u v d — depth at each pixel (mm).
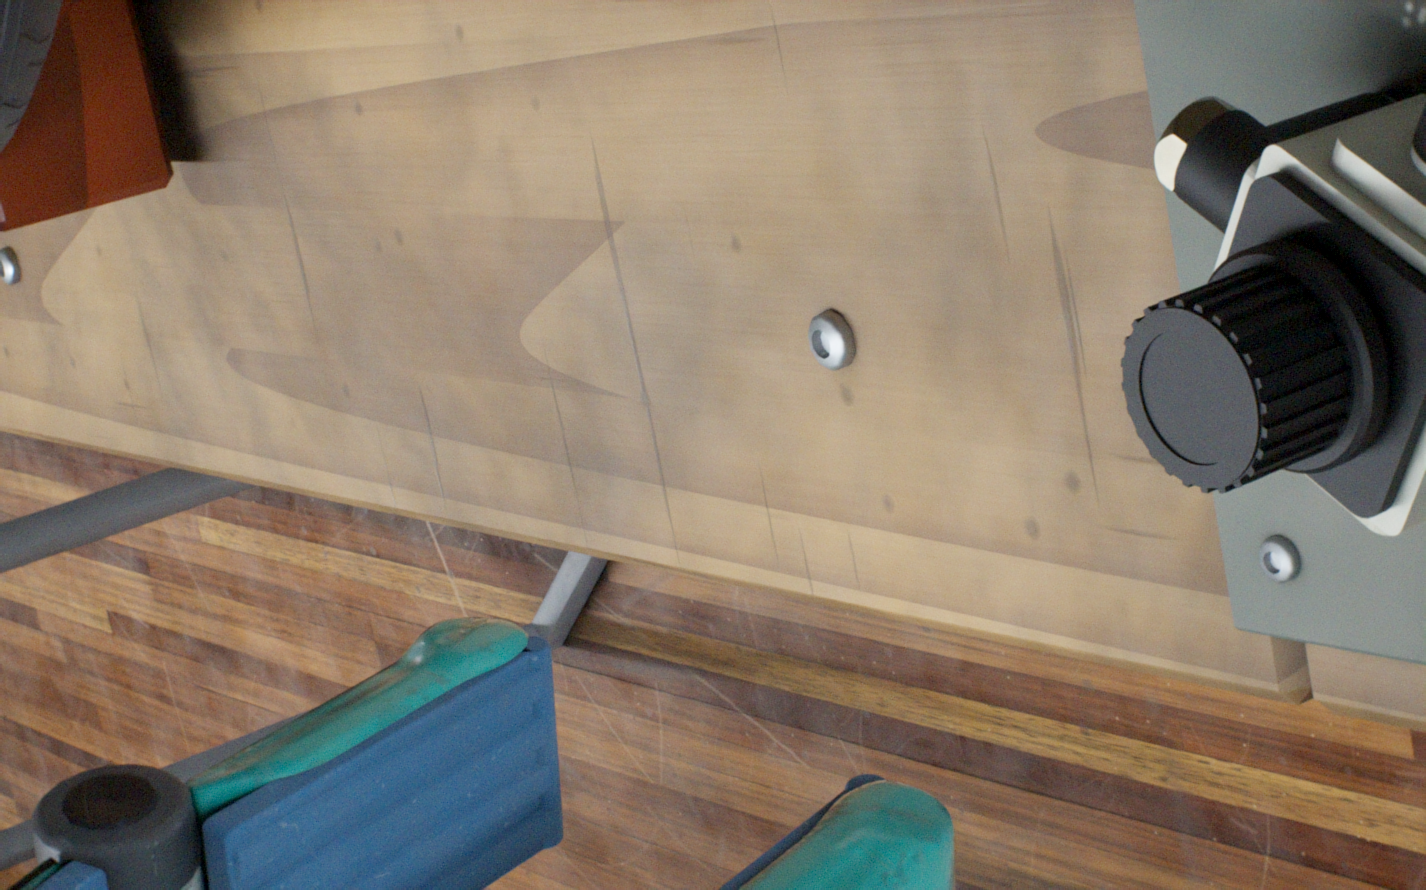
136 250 830
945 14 514
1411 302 372
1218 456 375
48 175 747
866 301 558
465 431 703
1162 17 467
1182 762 1894
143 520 1888
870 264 553
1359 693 480
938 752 2113
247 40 735
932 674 2090
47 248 884
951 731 2092
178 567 3170
